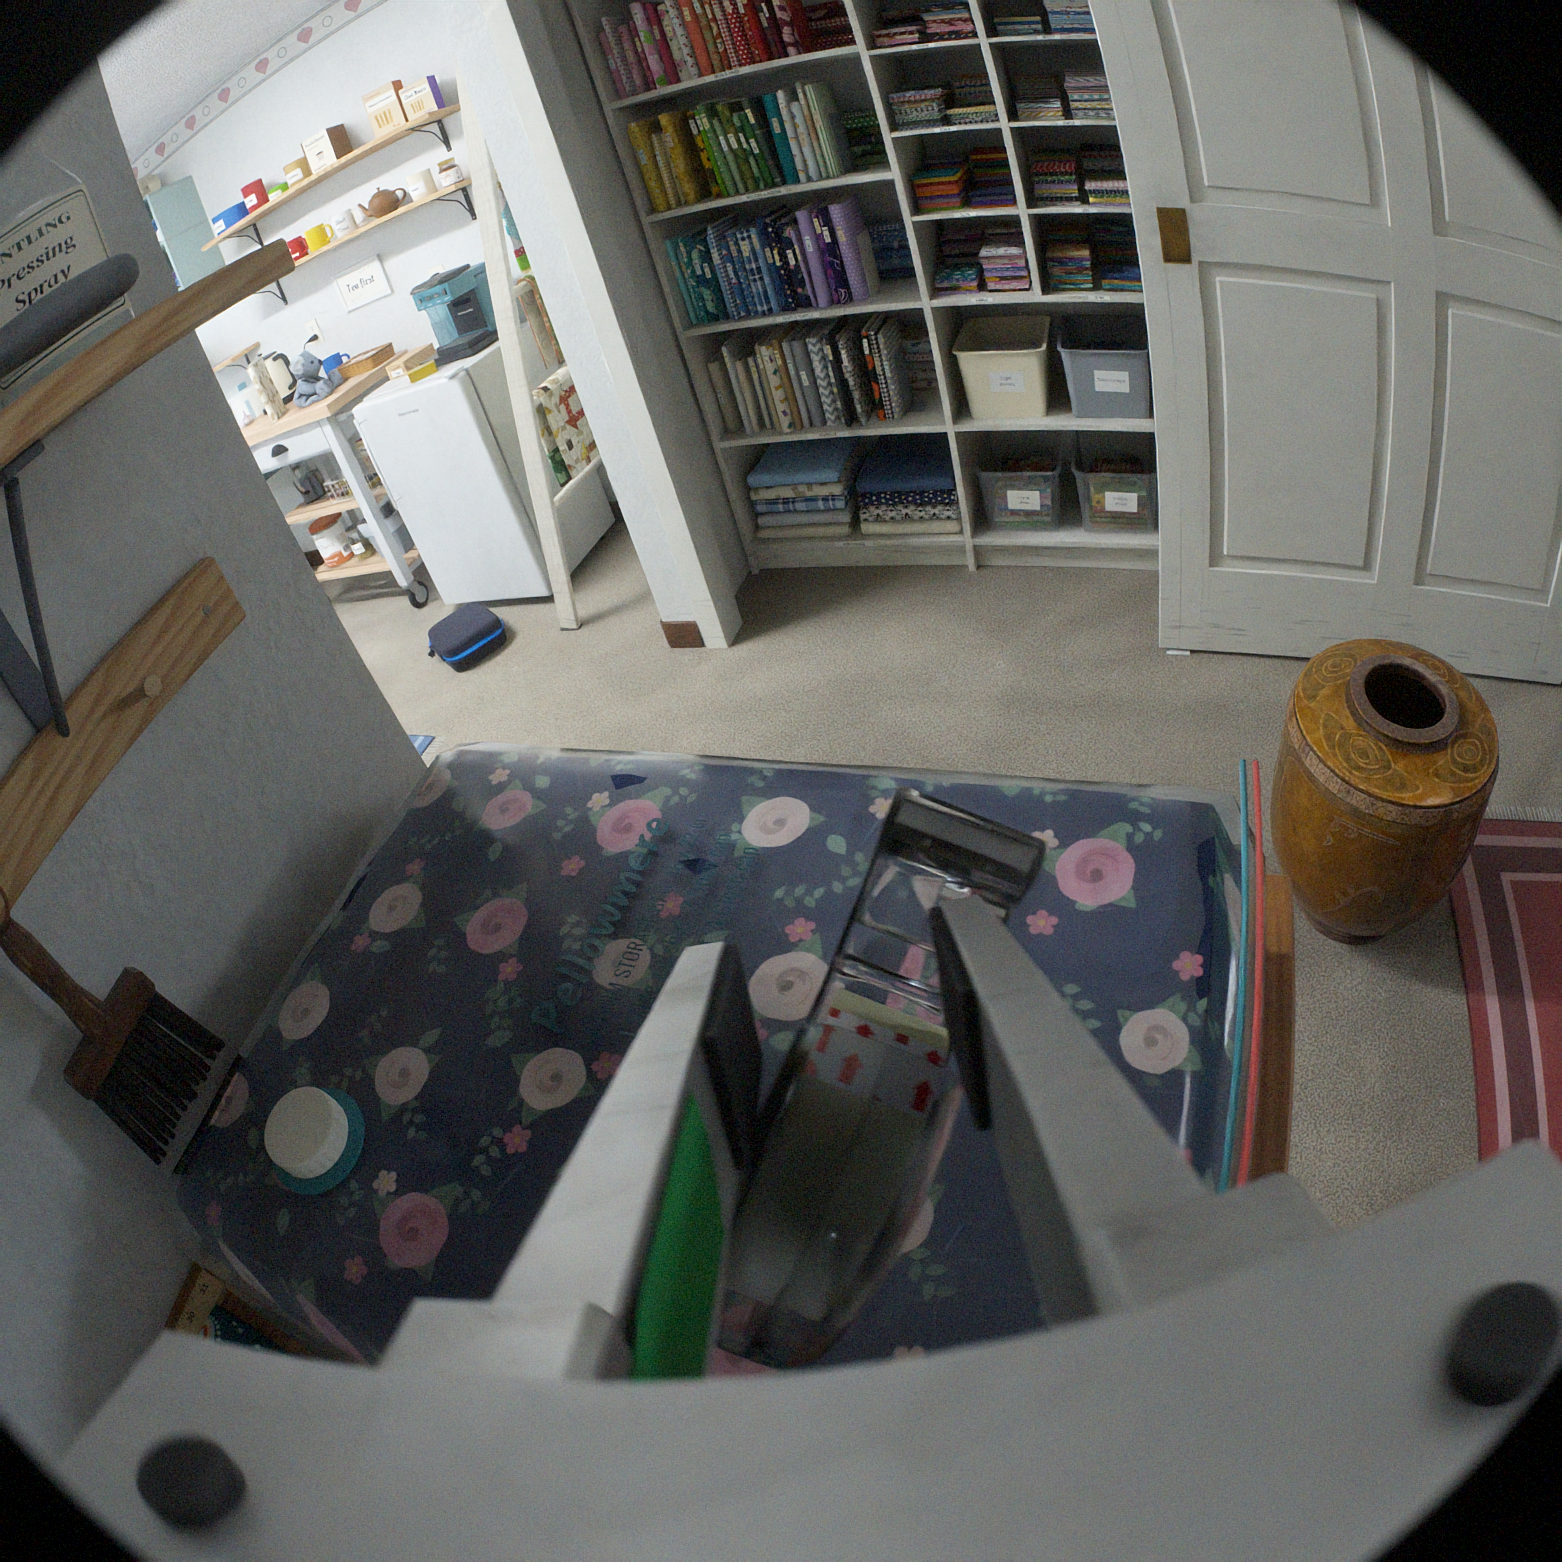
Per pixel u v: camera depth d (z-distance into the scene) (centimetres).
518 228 166.1
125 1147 42.5
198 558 47.6
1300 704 116.9
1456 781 97.6
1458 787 97.1
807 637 235.0
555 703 243.0
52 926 39.0
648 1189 7.3
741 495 250.7
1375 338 123.6
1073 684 197.7
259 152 225.2
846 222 182.0
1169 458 162.8
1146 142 115.8
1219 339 140.3
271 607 53.9
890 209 205.3
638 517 219.0
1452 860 104.2
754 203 214.9
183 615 45.6
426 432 244.2
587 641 261.7
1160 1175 5.8
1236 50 93.5
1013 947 11.0
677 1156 8.2
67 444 36.6
